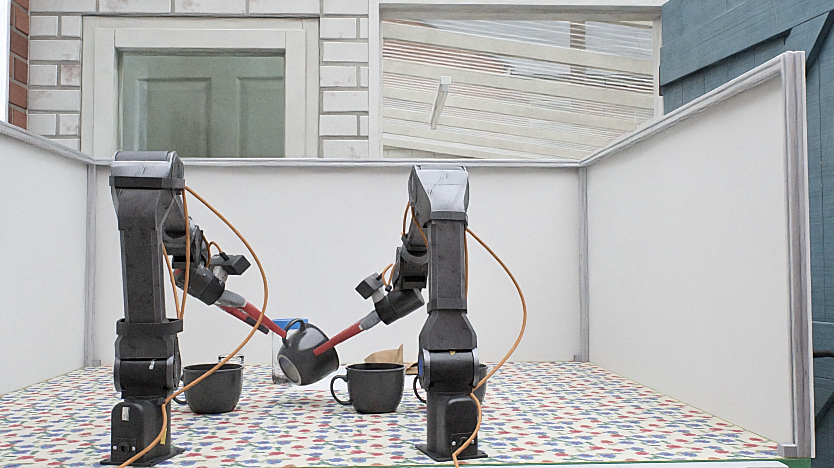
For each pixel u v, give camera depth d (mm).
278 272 2211
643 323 1784
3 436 1258
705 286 1451
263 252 2211
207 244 1436
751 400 1275
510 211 2258
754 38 1927
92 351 2163
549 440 1217
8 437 1250
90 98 2365
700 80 2195
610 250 2031
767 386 1223
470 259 2245
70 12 2365
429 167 1213
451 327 1138
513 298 2247
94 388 1762
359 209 2233
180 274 1384
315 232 2222
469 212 2251
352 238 2228
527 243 2257
